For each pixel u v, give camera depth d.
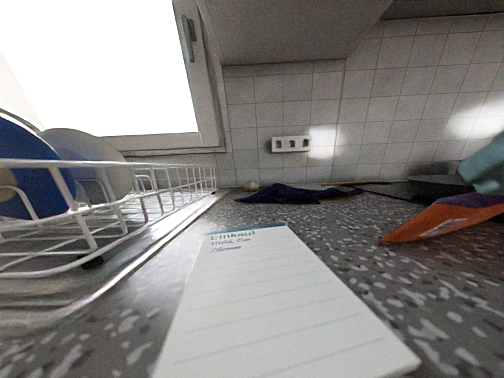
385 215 0.221
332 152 0.554
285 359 0.057
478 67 0.452
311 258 0.118
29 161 0.084
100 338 0.072
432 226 0.121
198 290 0.091
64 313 0.083
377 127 0.519
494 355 0.060
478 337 0.067
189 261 0.130
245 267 0.111
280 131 0.527
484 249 0.130
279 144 0.522
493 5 0.386
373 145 0.542
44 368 0.062
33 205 0.187
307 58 0.439
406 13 0.397
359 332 0.065
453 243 0.141
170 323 0.078
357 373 0.053
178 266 0.124
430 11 0.395
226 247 0.139
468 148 0.543
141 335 0.073
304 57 0.434
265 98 0.489
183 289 0.100
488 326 0.071
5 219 0.214
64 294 0.098
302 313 0.075
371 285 0.097
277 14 0.308
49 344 0.071
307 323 0.070
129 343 0.070
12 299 0.095
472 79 0.463
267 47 0.392
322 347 0.060
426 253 0.128
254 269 0.108
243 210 0.276
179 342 0.064
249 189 0.477
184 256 0.138
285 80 0.470
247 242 0.147
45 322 0.078
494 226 0.172
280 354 0.059
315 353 0.059
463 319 0.074
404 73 0.459
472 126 0.515
